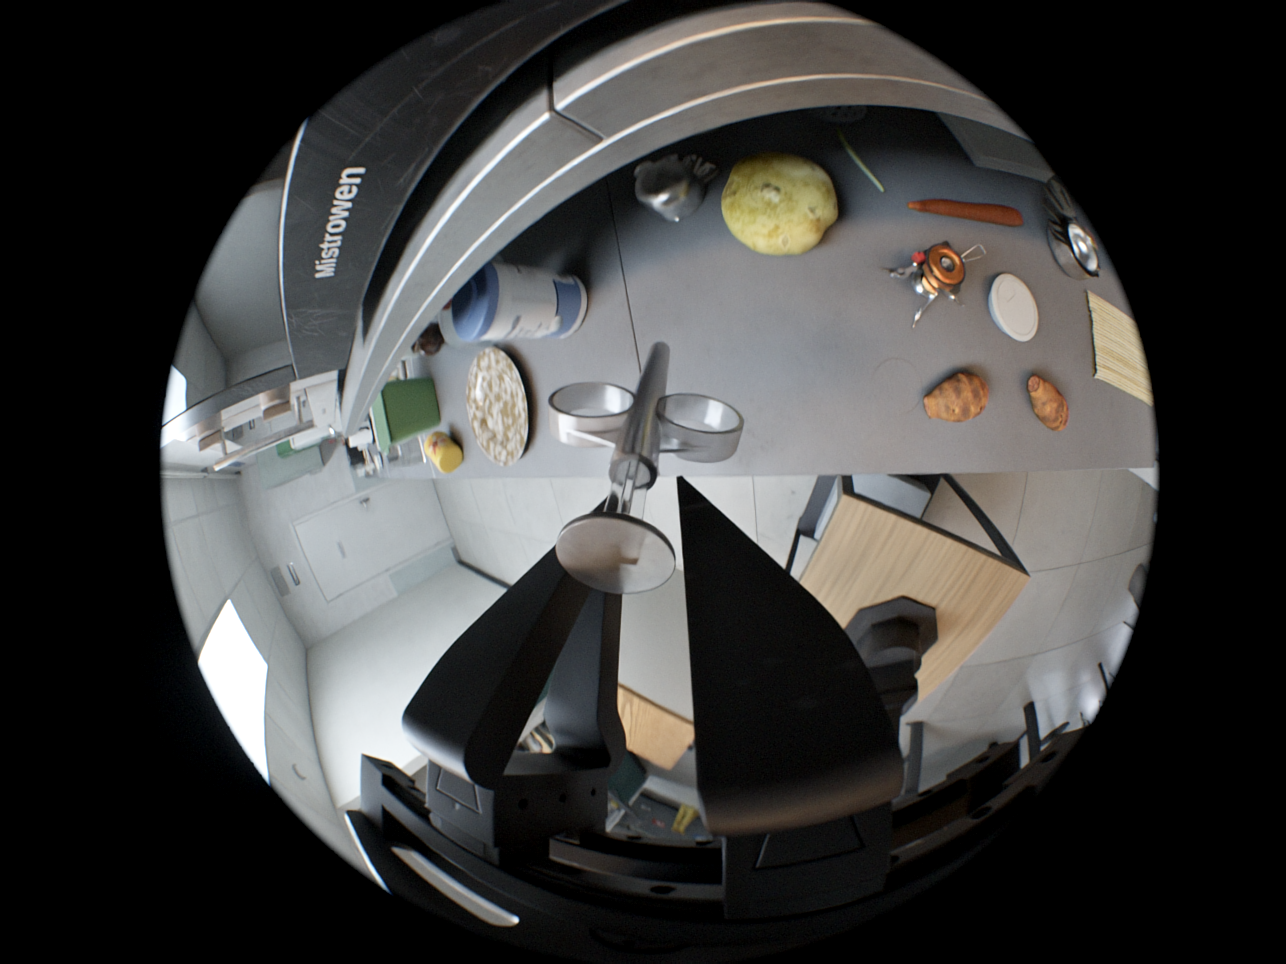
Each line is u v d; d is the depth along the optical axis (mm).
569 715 58
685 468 431
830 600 485
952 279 140
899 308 236
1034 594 648
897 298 233
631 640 1224
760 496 1343
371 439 1482
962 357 211
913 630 378
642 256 360
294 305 51
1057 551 550
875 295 245
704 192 286
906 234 196
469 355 624
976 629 328
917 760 850
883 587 426
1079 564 430
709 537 55
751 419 365
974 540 856
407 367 878
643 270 367
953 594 353
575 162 58
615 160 60
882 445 293
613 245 373
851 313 267
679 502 71
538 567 64
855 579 451
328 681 1190
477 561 3296
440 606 2578
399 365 886
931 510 955
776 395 341
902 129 118
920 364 243
